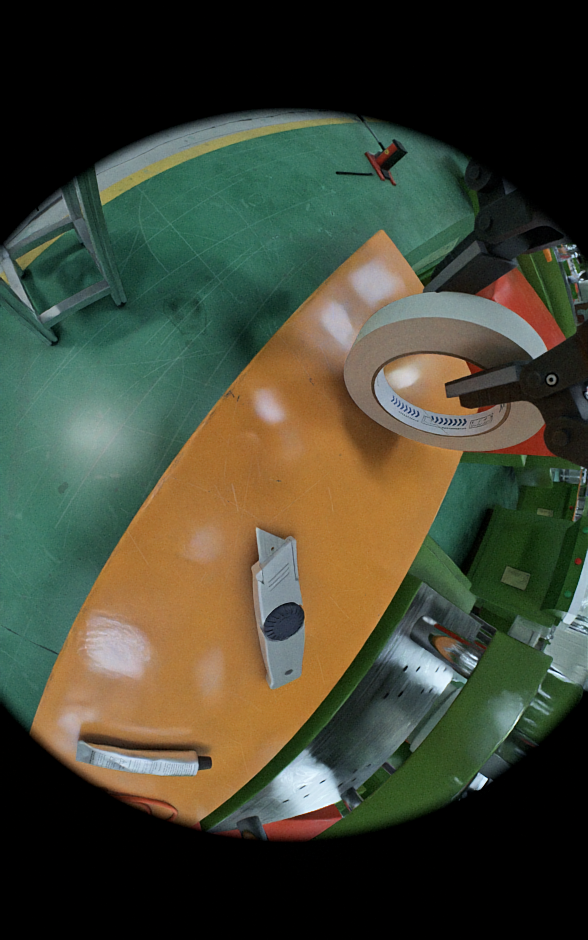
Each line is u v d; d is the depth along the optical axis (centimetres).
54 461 63.8
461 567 203.1
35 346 55.5
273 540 13.7
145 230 64.0
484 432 12.2
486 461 116.7
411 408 16.2
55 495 64.9
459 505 182.4
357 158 100.6
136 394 73.9
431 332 8.3
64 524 66.9
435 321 7.7
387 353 10.7
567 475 482.2
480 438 12.9
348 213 102.8
